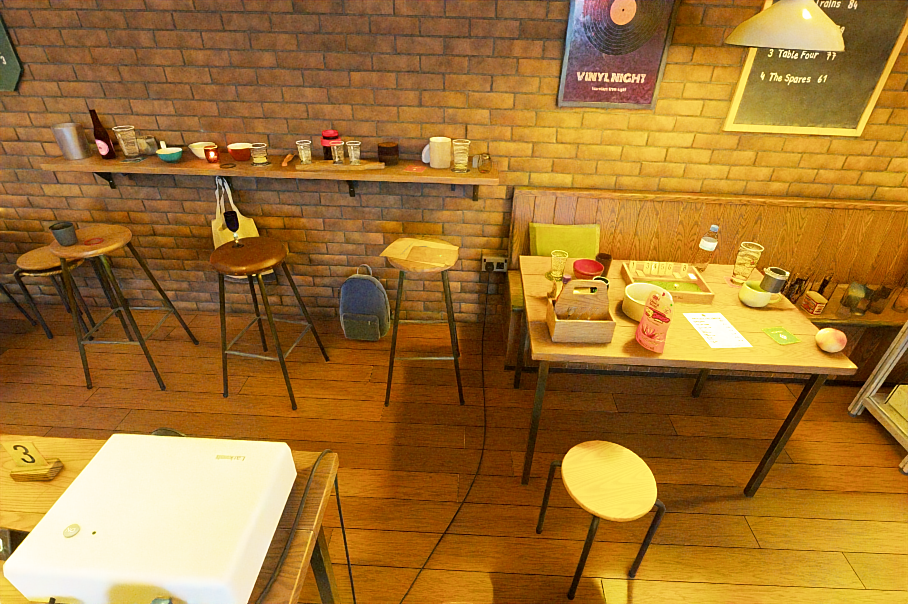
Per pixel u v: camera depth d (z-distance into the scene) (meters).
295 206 2.548
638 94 2.160
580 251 2.388
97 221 2.652
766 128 2.207
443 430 2.187
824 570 1.666
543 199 2.415
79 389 2.352
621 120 2.236
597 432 2.198
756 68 2.079
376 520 1.796
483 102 2.218
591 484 1.434
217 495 0.653
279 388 2.397
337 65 2.155
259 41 2.113
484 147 2.333
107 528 0.607
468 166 2.295
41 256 2.512
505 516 1.824
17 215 2.647
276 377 2.467
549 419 2.261
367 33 2.083
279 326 2.854
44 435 2.099
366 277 2.582
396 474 1.976
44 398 2.292
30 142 2.415
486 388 2.435
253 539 0.617
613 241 2.503
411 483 1.940
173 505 0.638
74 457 0.816
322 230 2.627
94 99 2.279
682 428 2.231
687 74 2.114
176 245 2.717
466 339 2.789
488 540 1.739
